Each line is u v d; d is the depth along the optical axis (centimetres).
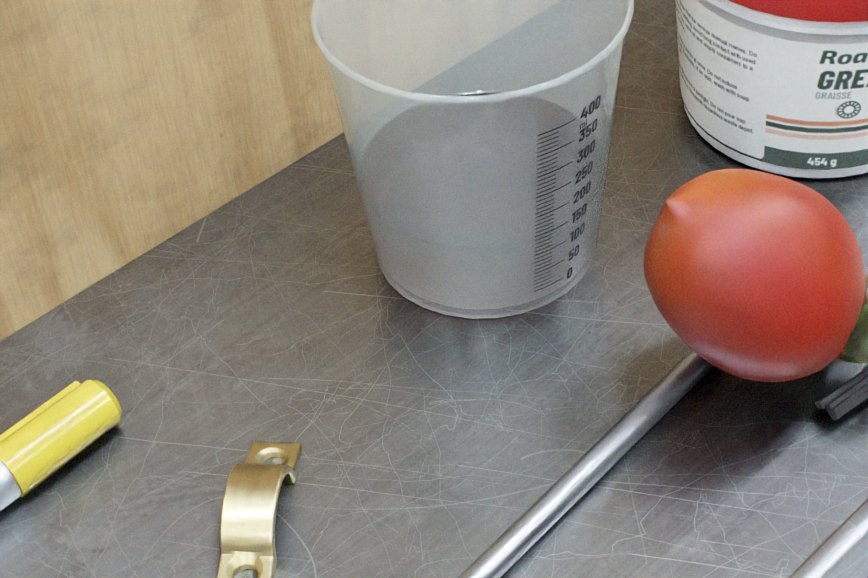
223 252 55.6
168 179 55.4
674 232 45.2
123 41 51.2
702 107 57.0
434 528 46.8
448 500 47.5
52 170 51.7
